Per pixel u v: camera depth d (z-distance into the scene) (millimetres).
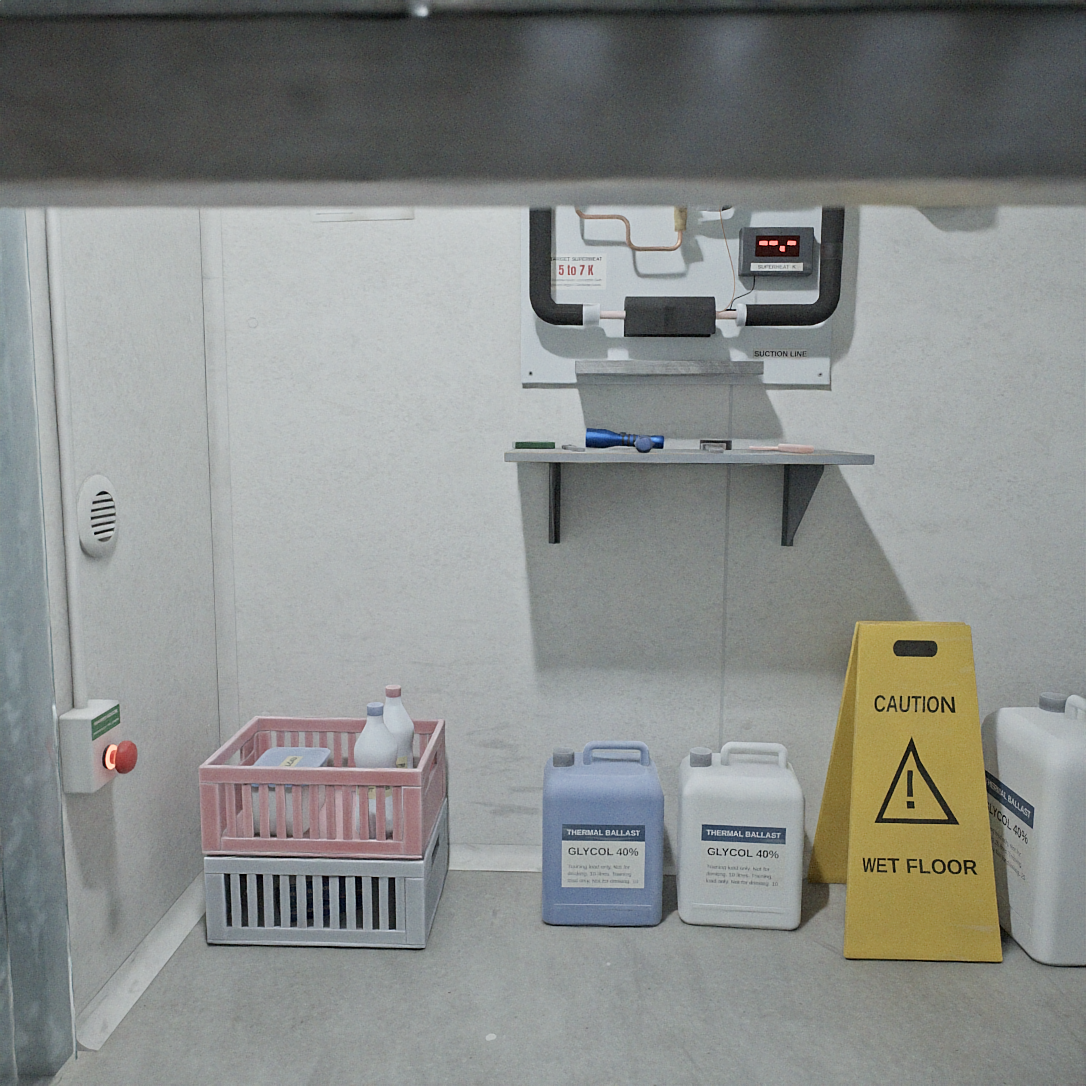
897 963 1700
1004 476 1934
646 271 1899
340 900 1836
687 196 184
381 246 1924
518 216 1906
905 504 1949
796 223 1876
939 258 1886
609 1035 1495
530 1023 1524
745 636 1996
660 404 1942
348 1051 1454
